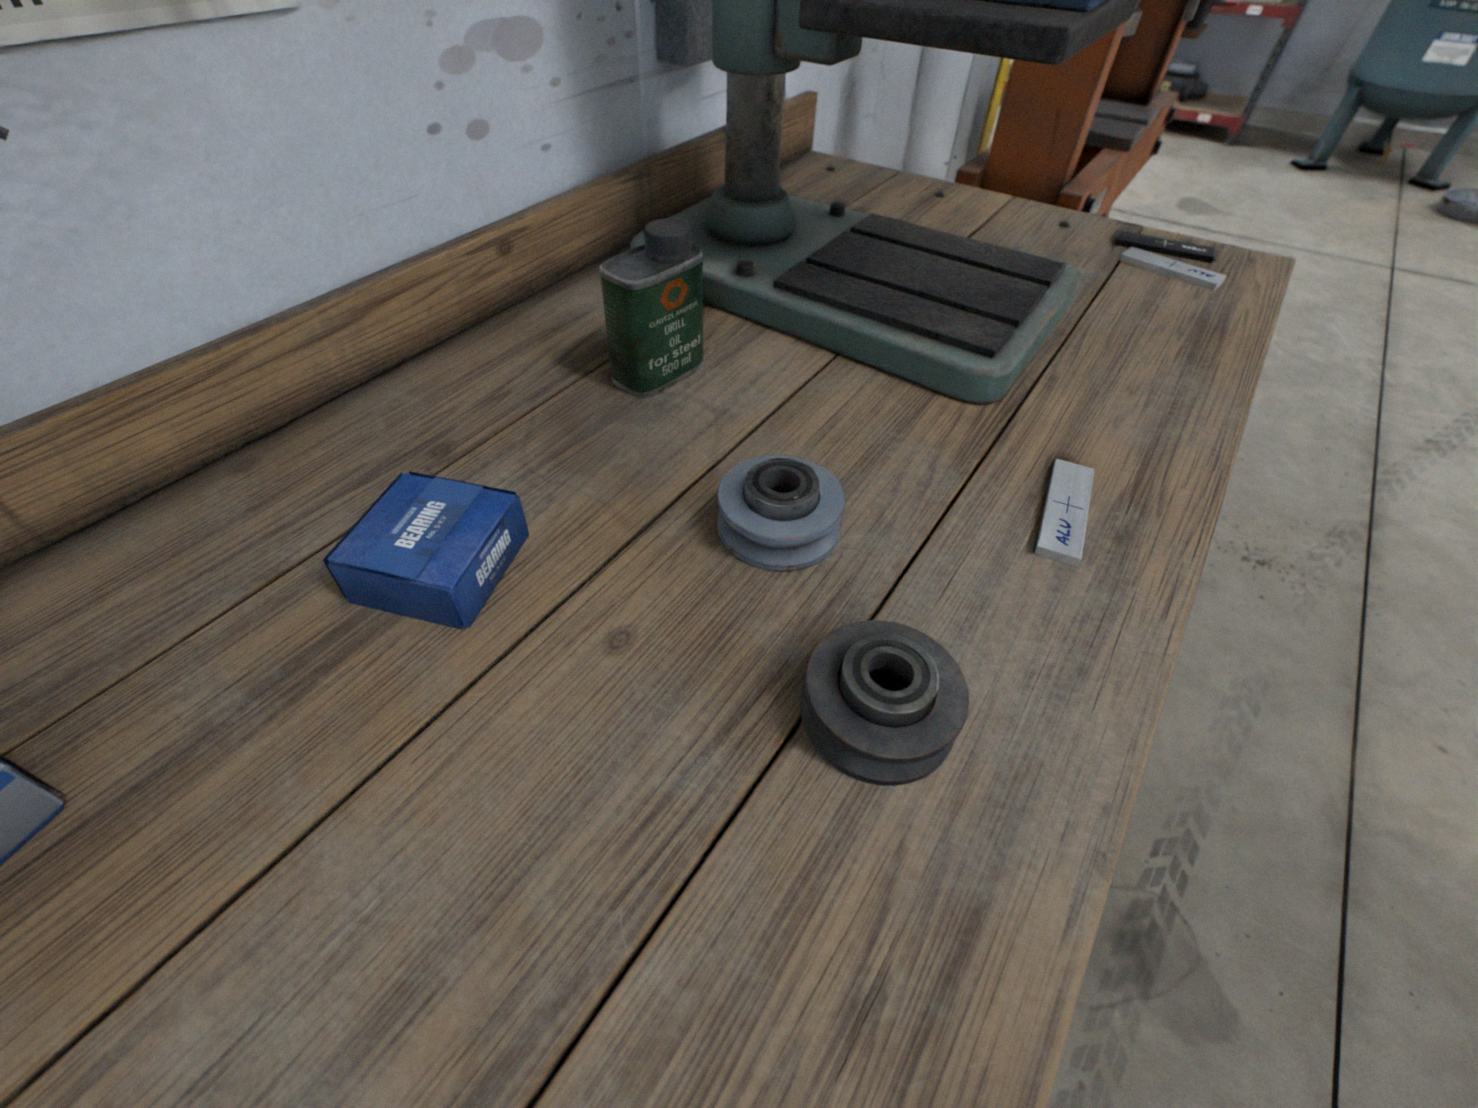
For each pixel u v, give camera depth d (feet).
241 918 1.087
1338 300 8.910
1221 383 2.170
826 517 1.575
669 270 1.859
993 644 1.468
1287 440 6.867
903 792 1.242
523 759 1.277
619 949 1.064
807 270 2.355
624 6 2.543
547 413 2.012
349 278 2.131
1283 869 4.037
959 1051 0.980
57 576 1.566
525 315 2.409
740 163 2.413
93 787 1.229
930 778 1.261
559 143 2.561
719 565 1.615
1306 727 4.675
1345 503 6.234
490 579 1.524
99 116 1.537
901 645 1.289
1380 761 4.516
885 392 2.110
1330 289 9.121
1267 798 4.329
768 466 1.638
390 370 2.162
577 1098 0.939
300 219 1.948
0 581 1.554
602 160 2.766
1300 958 3.725
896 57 4.402
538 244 2.432
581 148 2.655
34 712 1.331
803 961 1.055
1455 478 6.490
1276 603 5.419
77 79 1.488
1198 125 14.065
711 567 1.610
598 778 1.254
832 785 1.250
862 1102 0.940
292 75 1.793
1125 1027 3.496
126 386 1.622
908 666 1.267
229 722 1.318
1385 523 6.061
